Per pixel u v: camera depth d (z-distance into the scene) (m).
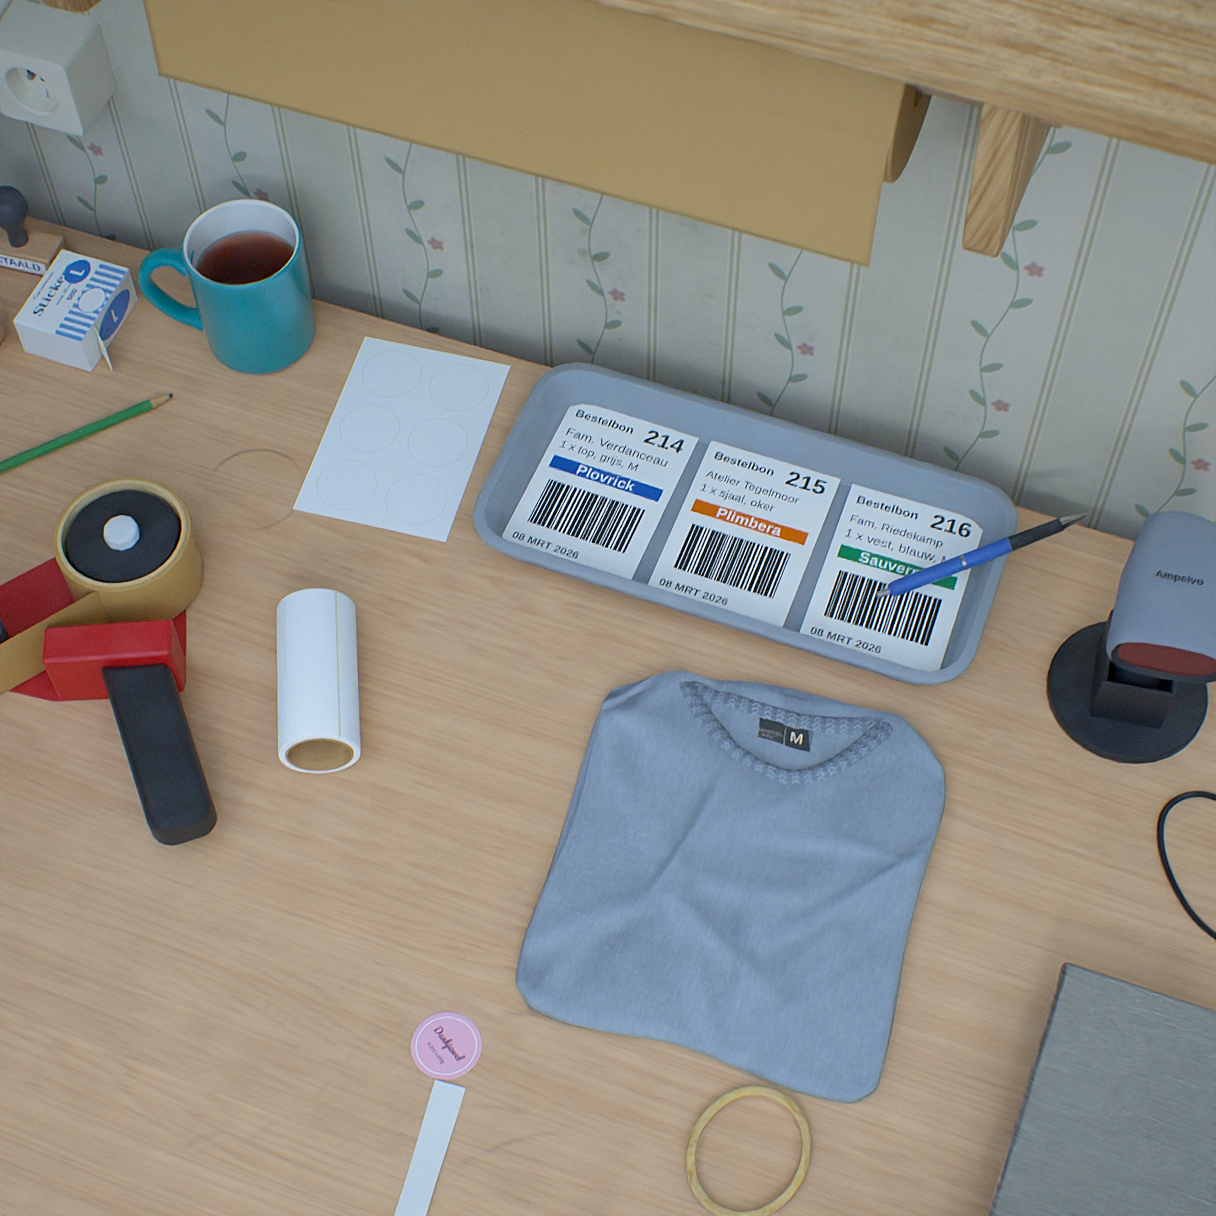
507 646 1.296
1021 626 1.300
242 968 1.186
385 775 1.250
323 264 1.471
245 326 1.361
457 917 1.201
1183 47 0.822
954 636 1.293
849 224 0.998
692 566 1.320
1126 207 1.146
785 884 1.193
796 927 1.175
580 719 1.269
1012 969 1.180
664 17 0.857
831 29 0.830
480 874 1.215
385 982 1.181
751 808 1.220
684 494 1.351
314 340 1.426
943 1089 1.144
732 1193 1.115
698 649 1.294
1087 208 1.158
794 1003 1.153
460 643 1.298
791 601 1.306
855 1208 1.110
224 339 1.379
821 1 0.836
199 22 1.049
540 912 1.187
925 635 1.292
